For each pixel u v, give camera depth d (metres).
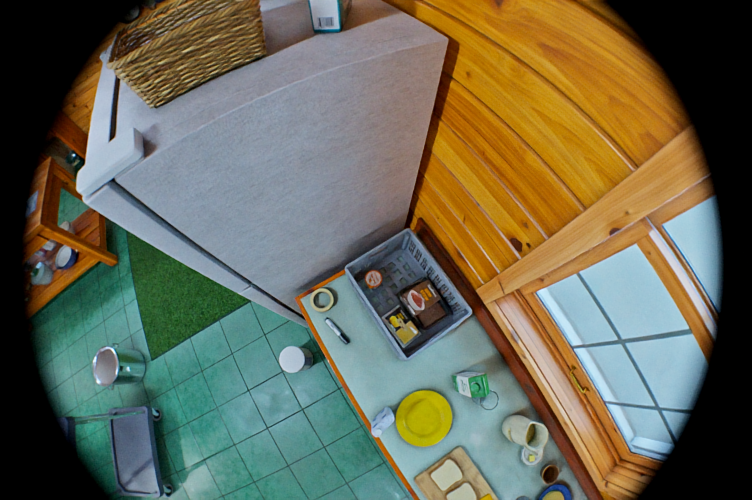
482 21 0.373
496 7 0.333
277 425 1.666
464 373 0.915
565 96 0.338
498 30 0.360
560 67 0.312
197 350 1.830
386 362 0.988
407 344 0.998
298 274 0.993
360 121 0.511
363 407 0.929
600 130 0.316
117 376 1.458
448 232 0.951
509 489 0.804
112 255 2.028
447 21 0.435
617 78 0.249
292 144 0.469
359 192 0.749
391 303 1.066
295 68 0.375
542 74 0.346
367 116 0.509
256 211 0.570
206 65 0.343
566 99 0.338
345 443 1.634
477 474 0.817
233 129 0.370
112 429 1.423
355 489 1.520
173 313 1.919
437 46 0.424
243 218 0.563
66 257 1.833
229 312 1.935
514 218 0.606
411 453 0.869
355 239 1.015
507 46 0.367
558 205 0.465
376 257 1.040
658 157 0.242
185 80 0.344
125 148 0.294
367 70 0.407
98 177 0.281
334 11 0.379
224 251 0.618
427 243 1.126
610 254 0.487
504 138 0.503
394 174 0.766
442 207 0.898
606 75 0.260
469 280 0.986
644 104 0.236
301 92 0.382
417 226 1.129
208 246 0.565
